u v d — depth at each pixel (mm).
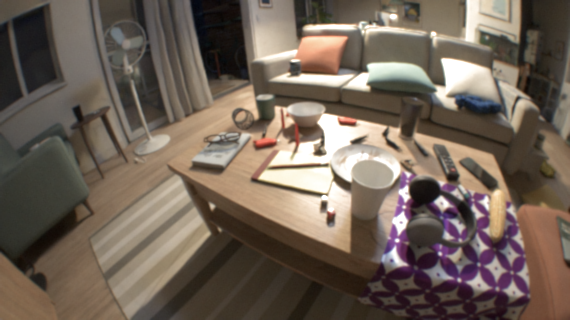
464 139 926
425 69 1290
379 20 2476
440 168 514
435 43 1157
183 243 871
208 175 603
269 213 462
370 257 337
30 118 912
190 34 1966
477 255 267
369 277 422
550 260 180
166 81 1980
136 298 609
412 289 298
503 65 1396
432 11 3885
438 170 509
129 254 798
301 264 629
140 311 563
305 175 552
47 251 714
